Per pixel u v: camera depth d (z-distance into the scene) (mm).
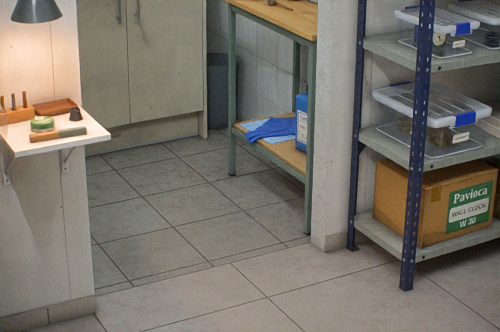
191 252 3810
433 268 3697
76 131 2786
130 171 4531
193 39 4683
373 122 3706
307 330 3300
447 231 3590
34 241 3181
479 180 3587
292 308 3432
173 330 3294
